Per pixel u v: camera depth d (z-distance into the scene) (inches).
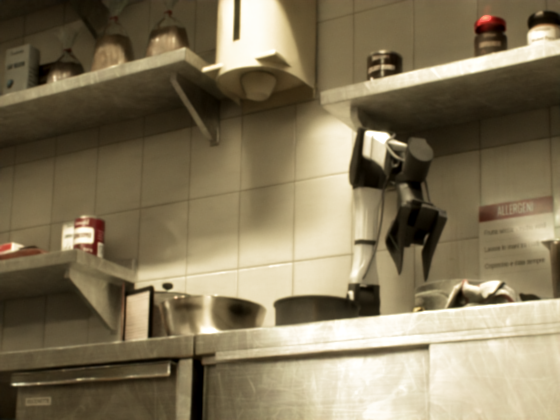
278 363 95.55
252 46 126.57
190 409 99.25
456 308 86.44
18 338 150.97
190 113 135.52
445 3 125.18
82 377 105.24
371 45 129.41
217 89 136.82
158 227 141.45
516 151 117.31
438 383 86.09
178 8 146.53
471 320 85.42
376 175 109.07
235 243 134.56
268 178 133.73
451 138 121.66
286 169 132.57
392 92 113.77
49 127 150.73
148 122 145.64
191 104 134.35
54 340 147.39
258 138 135.63
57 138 154.05
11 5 159.28
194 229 138.30
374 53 119.54
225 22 129.26
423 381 88.07
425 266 95.07
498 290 89.31
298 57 129.04
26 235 153.79
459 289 90.07
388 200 124.42
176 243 139.42
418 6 126.99
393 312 121.52
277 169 133.27
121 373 102.81
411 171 96.04
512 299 89.37
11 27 163.37
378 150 104.70
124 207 145.14
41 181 154.17
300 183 131.14
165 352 100.59
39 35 159.85
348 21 131.75
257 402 95.96
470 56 122.27
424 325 87.45
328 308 98.94
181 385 100.17
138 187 144.49
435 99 115.08
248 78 129.24
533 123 116.87
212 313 107.72
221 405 97.89
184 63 130.04
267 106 135.08
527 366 82.56
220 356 97.29
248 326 109.56
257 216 133.56
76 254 132.16
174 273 138.71
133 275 141.27
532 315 82.91
